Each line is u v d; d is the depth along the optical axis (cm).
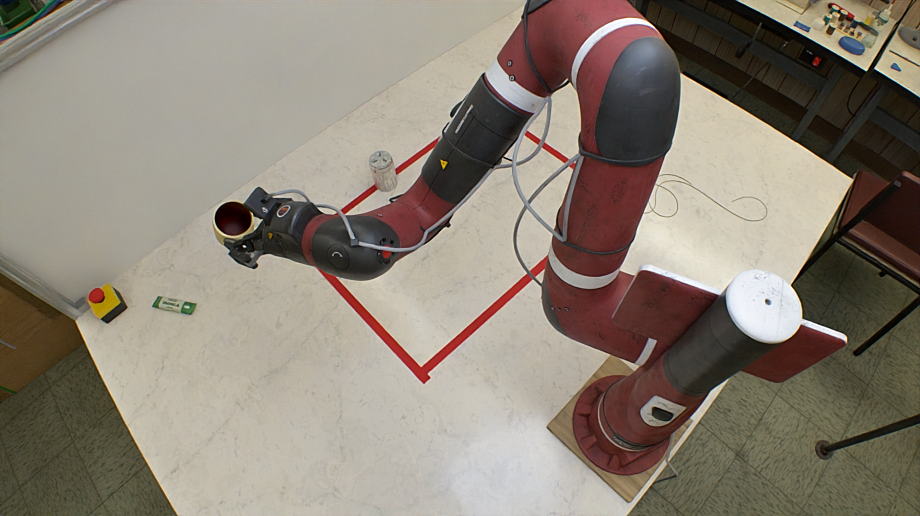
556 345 109.6
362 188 134.3
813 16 173.3
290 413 102.9
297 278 120.2
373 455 98.2
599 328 72.2
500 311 114.3
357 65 140.0
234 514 92.0
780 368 57.9
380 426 101.3
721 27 218.4
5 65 71.6
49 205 95.9
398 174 136.5
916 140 180.6
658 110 45.0
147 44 92.5
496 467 96.5
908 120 199.0
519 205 129.9
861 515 147.5
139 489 160.0
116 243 115.5
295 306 116.3
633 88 43.6
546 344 109.8
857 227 156.9
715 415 169.9
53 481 160.0
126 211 112.5
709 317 51.3
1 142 80.5
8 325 158.1
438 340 111.0
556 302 72.6
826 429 164.4
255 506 92.9
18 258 96.4
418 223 73.6
